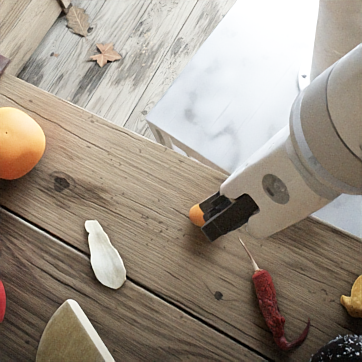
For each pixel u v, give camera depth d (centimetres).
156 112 84.5
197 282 55.1
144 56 169.8
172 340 53.2
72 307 53.5
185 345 52.8
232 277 54.8
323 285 53.1
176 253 56.7
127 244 57.9
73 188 61.6
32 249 59.3
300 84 81.4
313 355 50.8
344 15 59.8
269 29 87.4
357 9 58.0
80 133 64.3
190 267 55.8
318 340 51.2
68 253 58.5
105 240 57.9
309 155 33.2
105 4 180.7
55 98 66.9
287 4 88.8
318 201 33.3
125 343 53.8
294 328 52.0
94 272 56.6
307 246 54.9
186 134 82.1
